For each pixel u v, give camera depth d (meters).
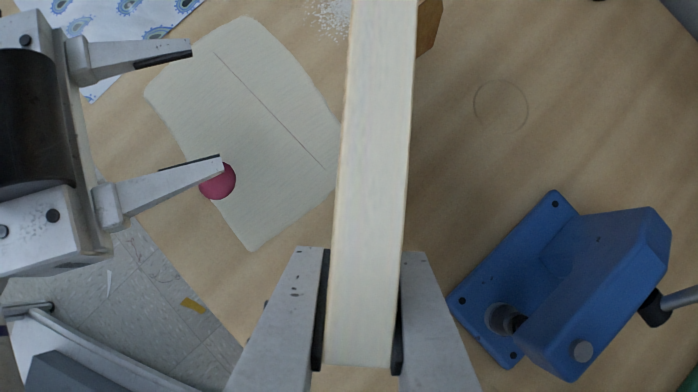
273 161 0.431
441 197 0.422
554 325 0.253
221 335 1.266
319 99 0.438
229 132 0.436
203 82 0.445
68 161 0.176
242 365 0.078
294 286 0.098
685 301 0.220
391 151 0.087
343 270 0.086
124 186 0.201
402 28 0.088
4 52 0.157
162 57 0.220
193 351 1.261
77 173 0.193
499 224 0.417
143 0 0.461
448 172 0.425
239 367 0.078
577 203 0.417
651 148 0.423
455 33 0.445
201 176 0.214
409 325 0.088
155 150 0.437
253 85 0.442
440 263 0.413
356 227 0.087
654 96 0.430
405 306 0.093
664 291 0.401
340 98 0.438
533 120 0.430
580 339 0.237
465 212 0.419
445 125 0.432
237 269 0.418
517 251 0.397
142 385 1.106
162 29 0.454
